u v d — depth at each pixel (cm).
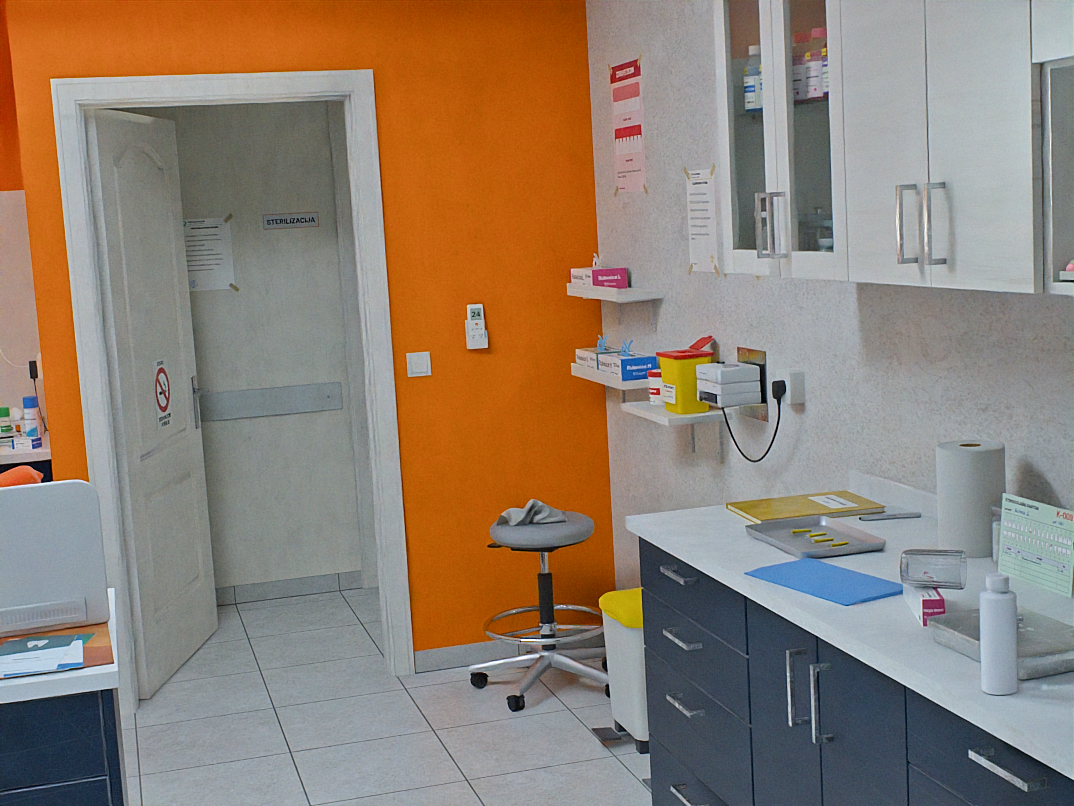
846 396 363.4
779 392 385.6
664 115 461.2
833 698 256.1
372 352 514.1
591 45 521.2
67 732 247.1
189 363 582.0
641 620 432.2
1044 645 219.2
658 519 339.2
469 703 495.7
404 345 518.0
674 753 335.4
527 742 456.5
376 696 508.4
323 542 651.5
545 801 410.4
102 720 250.4
